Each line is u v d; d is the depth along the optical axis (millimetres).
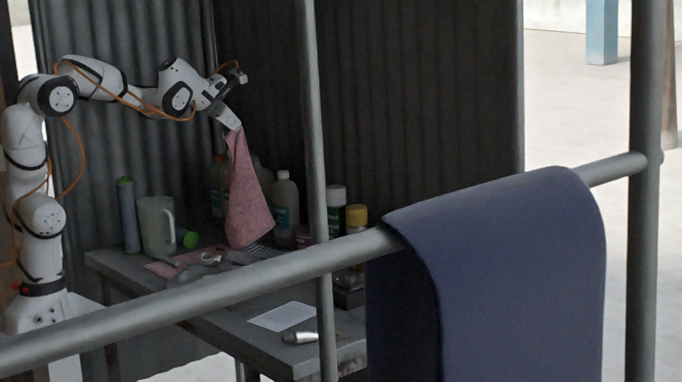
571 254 1043
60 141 3468
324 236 2262
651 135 1173
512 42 2534
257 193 3277
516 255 997
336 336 2649
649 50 1146
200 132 3803
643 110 1166
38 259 2858
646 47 1145
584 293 1065
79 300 3125
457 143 2840
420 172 2996
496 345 997
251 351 2641
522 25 2526
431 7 2811
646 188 1189
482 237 981
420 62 2884
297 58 3356
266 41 3487
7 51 3285
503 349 1005
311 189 2234
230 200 3291
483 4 2646
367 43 3058
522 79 2558
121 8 3520
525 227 1012
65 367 2971
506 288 990
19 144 2771
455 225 975
